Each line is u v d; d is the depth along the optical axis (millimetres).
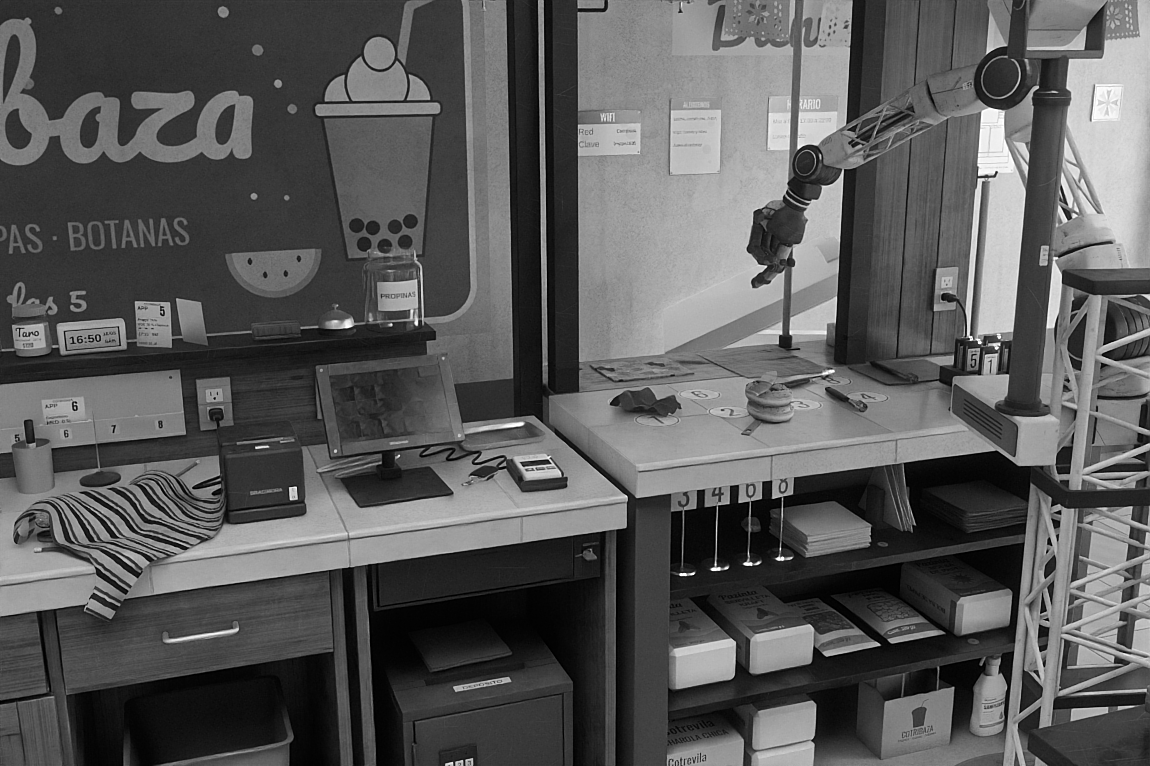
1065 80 1893
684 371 3062
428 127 4108
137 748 2506
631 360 3197
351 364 2385
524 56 2750
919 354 3232
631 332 4558
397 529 2219
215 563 2121
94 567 2047
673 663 2633
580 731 2686
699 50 4377
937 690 2938
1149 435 2091
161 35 3755
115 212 3833
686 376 3032
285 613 2200
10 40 3617
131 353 2470
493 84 4151
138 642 2119
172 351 2487
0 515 2280
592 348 4519
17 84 3651
